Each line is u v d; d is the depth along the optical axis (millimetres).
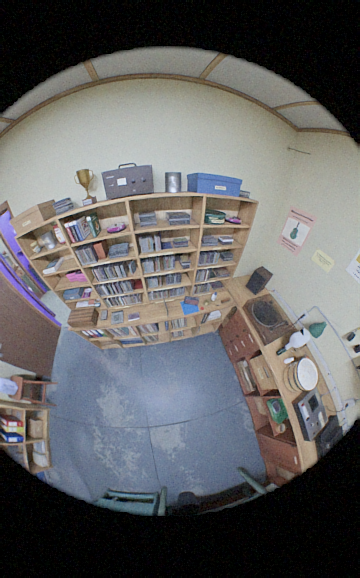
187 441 693
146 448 634
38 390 884
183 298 1232
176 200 736
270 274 1059
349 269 318
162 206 753
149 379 1280
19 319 924
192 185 596
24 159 264
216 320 1427
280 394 533
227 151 510
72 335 1687
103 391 1121
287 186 658
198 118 354
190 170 605
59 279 948
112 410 955
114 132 370
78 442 540
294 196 639
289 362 597
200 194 574
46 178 424
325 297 537
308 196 509
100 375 1276
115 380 1248
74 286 878
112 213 720
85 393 1061
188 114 336
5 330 675
